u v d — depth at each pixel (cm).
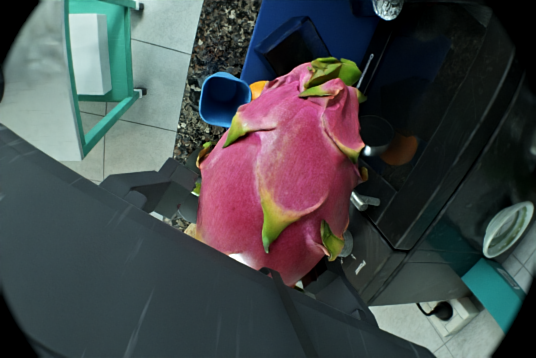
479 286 34.1
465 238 30.8
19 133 50.8
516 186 27.7
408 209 27.6
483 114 20.9
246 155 9.0
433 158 25.5
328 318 7.6
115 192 6.9
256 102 9.6
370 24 39.0
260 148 8.8
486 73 20.8
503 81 19.2
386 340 8.7
